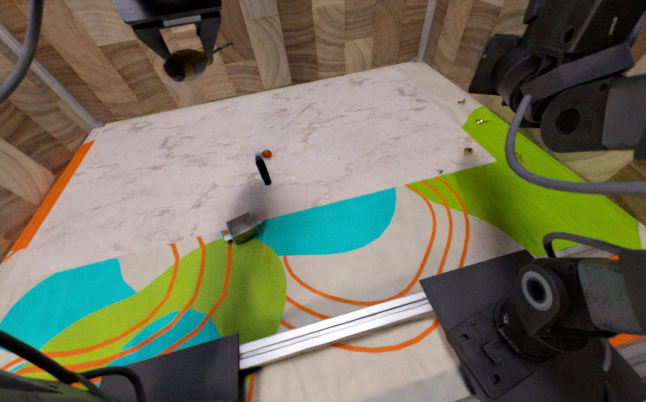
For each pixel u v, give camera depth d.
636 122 0.158
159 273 0.445
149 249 0.481
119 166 0.663
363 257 0.429
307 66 0.842
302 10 0.716
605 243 0.182
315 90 0.842
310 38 0.778
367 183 0.541
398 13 0.785
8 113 0.571
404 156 0.587
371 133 0.657
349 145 0.632
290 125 0.716
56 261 0.481
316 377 0.325
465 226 0.451
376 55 0.872
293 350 0.322
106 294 0.428
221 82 0.813
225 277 0.428
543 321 0.225
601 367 0.279
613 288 0.176
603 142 0.179
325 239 0.459
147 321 0.392
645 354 0.291
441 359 0.325
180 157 0.664
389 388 0.311
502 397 0.270
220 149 0.671
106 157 0.695
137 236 0.503
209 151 0.670
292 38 0.765
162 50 0.298
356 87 0.829
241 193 0.556
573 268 0.215
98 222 0.538
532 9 0.273
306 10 0.718
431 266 0.408
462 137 0.612
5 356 0.377
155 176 0.622
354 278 0.407
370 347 0.341
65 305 0.422
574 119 0.213
